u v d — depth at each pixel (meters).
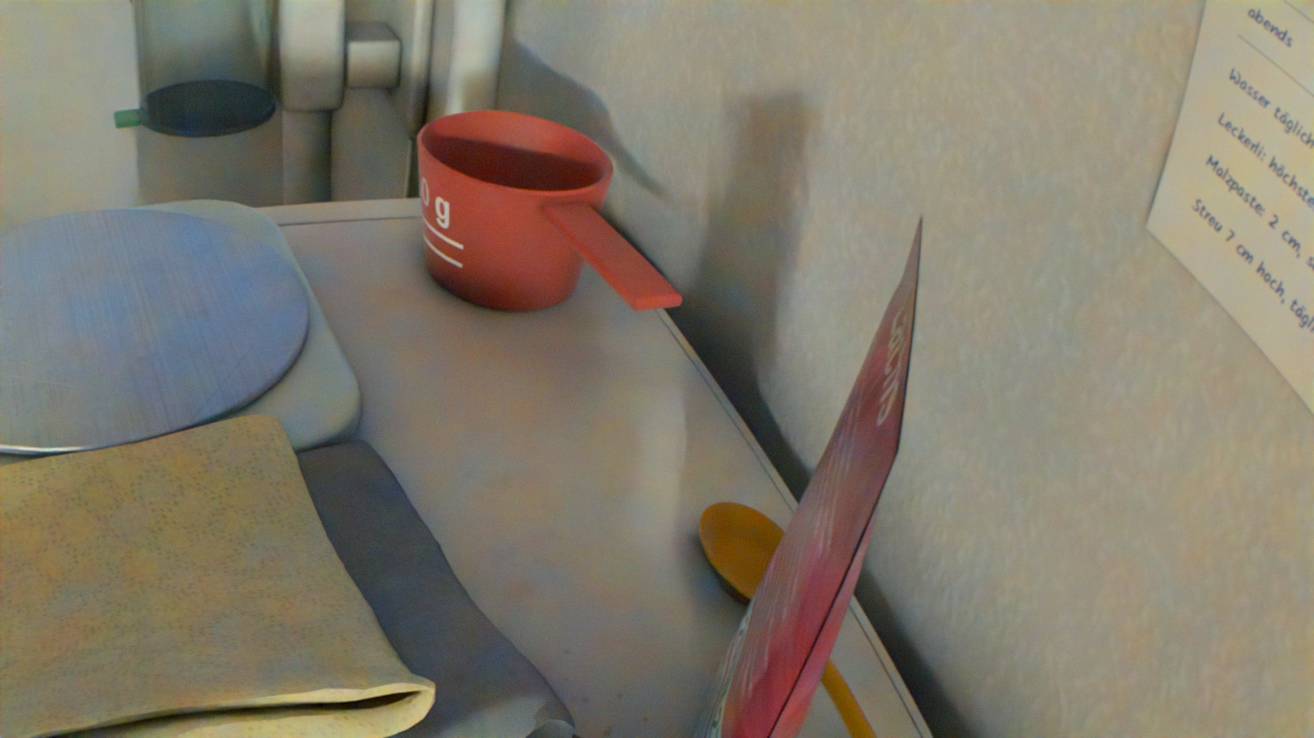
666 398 0.377
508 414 0.369
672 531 0.337
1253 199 0.150
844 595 0.178
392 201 0.453
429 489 0.346
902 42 0.257
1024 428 0.256
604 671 0.305
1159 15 0.156
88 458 0.323
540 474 0.351
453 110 0.492
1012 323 0.250
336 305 0.405
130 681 0.249
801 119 0.321
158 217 0.405
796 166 0.332
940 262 0.274
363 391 0.374
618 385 0.380
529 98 0.533
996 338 0.259
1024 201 0.231
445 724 0.243
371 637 0.263
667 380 0.383
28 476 0.321
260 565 0.301
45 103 0.877
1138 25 0.165
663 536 0.336
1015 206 0.235
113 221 0.404
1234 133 0.148
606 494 0.346
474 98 0.482
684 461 0.357
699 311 0.423
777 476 0.355
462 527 0.337
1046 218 0.225
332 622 0.269
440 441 0.360
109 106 0.891
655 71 0.405
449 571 0.300
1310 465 0.156
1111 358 0.215
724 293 0.401
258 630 0.268
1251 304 0.162
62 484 0.319
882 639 0.342
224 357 0.351
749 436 0.367
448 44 0.624
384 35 0.674
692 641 0.312
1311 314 0.143
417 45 0.650
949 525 0.298
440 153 0.402
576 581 0.324
